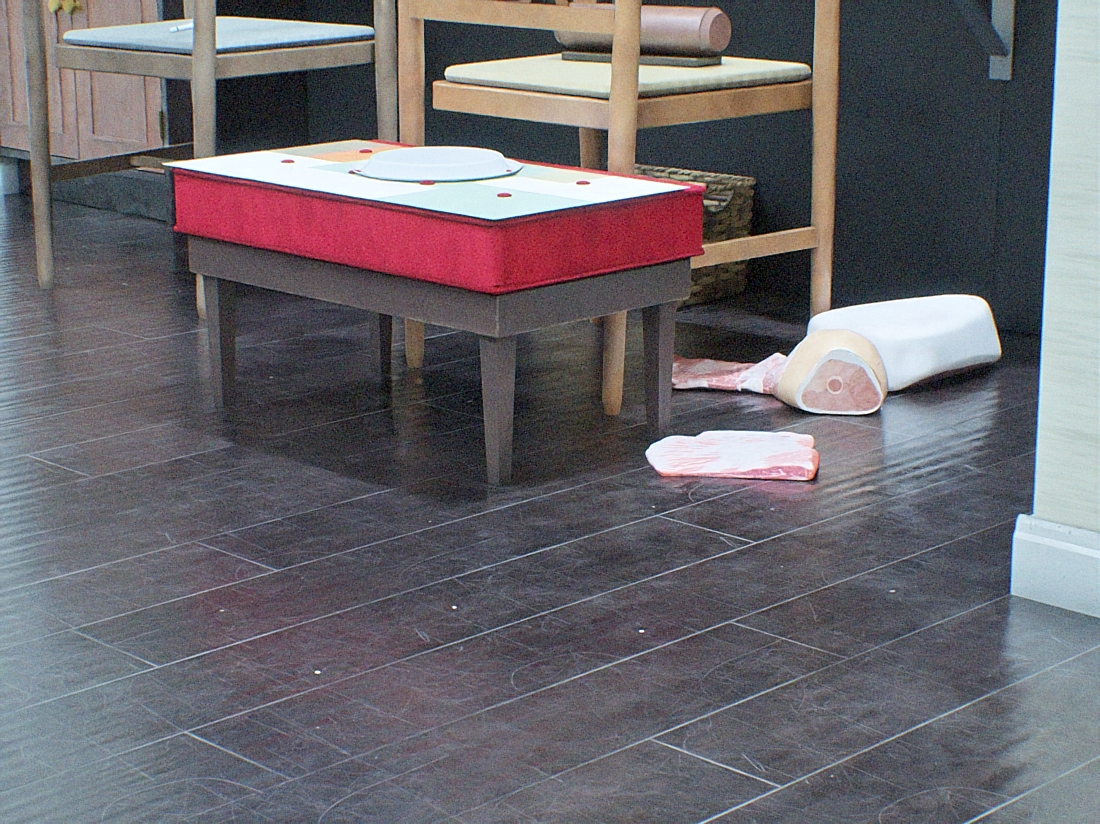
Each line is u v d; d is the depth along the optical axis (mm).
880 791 1946
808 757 2017
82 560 2566
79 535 2656
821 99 3342
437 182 2995
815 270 3417
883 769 1991
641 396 3293
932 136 3742
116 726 2092
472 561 2557
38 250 4059
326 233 2951
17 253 4415
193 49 3721
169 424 3148
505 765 2002
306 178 3033
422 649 2285
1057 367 2368
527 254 2773
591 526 2684
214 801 1930
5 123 5046
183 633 2332
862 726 2086
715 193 4036
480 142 4505
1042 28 3561
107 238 4573
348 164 3157
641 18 3378
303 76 4841
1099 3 2260
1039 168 3609
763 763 2004
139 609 2405
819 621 2361
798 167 3951
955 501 2778
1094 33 2270
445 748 2039
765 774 1981
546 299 2828
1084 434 2359
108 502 2786
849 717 2107
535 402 3261
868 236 3870
